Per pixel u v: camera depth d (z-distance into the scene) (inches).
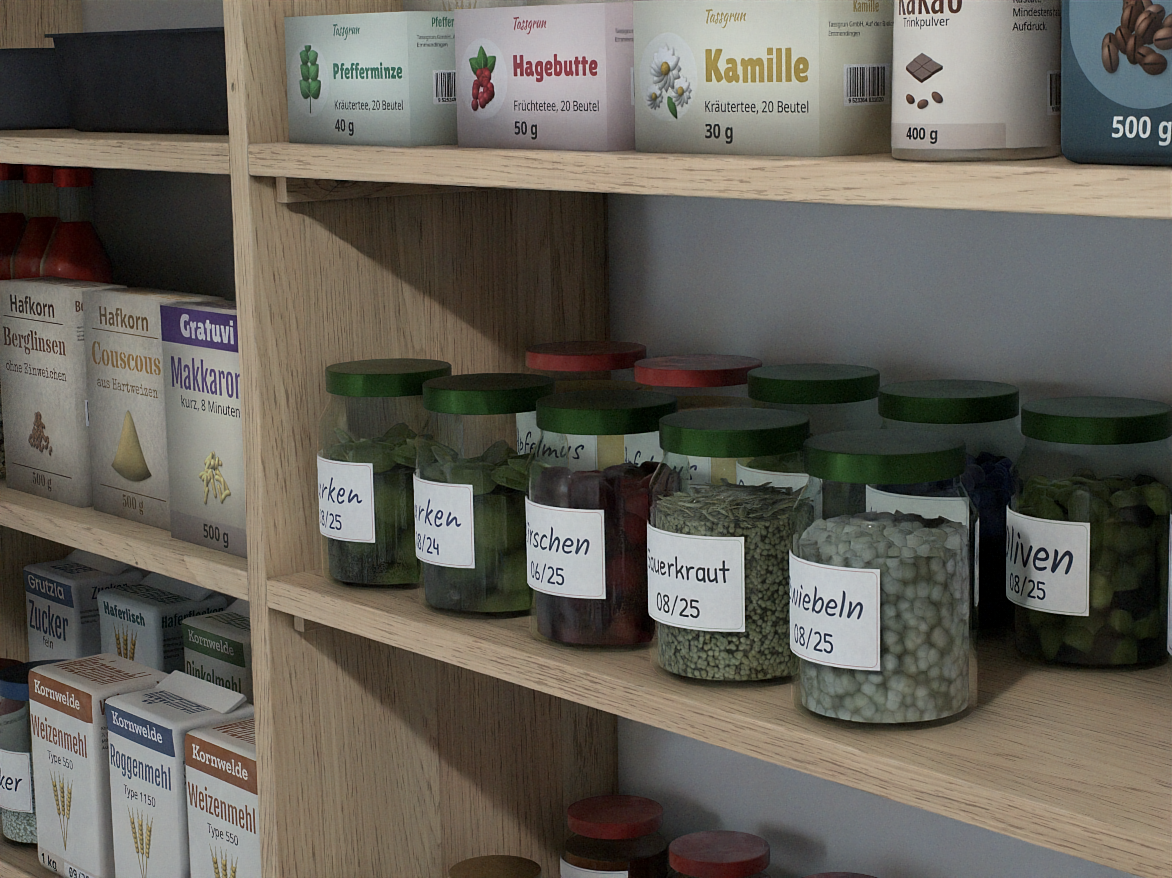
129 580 87.74
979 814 42.93
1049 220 54.98
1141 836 40.13
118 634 84.00
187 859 68.21
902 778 44.33
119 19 87.51
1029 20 42.31
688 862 62.12
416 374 58.82
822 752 45.93
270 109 59.94
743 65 46.88
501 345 65.36
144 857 69.59
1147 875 40.12
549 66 51.42
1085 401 51.80
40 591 88.46
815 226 60.89
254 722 67.50
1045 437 50.18
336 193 60.86
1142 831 40.22
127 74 69.89
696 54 47.88
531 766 67.69
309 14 60.35
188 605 82.72
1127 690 49.01
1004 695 48.81
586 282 67.00
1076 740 45.56
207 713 68.53
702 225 64.20
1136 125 39.57
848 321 60.37
